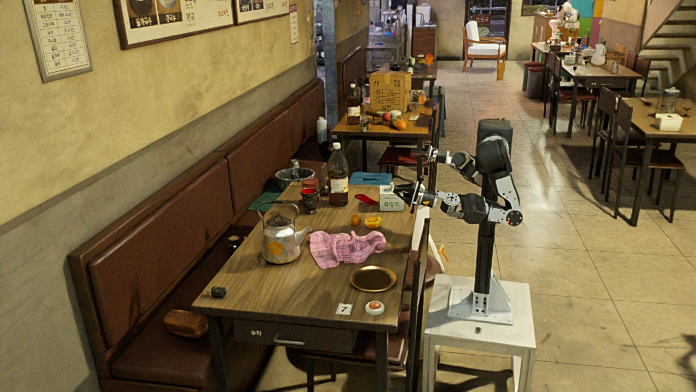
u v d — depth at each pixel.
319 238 2.158
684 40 7.610
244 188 3.044
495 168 1.732
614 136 4.090
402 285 1.848
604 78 5.656
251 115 3.352
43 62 1.598
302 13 4.422
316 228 2.296
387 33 9.167
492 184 1.755
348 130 3.808
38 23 1.571
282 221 1.996
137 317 2.011
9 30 1.478
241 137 3.061
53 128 1.662
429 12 11.218
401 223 2.322
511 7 11.395
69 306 1.767
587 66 6.225
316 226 2.315
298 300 1.776
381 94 4.269
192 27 2.487
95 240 1.835
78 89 1.767
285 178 3.584
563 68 6.222
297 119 4.077
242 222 3.016
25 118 1.549
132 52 2.060
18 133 1.526
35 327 1.621
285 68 4.024
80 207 1.799
